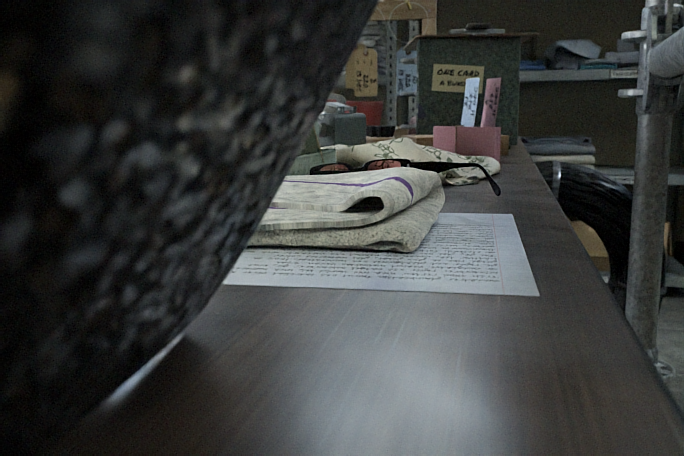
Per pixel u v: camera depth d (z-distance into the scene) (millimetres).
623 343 245
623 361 227
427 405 196
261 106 145
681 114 3173
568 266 361
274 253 401
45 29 63
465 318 275
